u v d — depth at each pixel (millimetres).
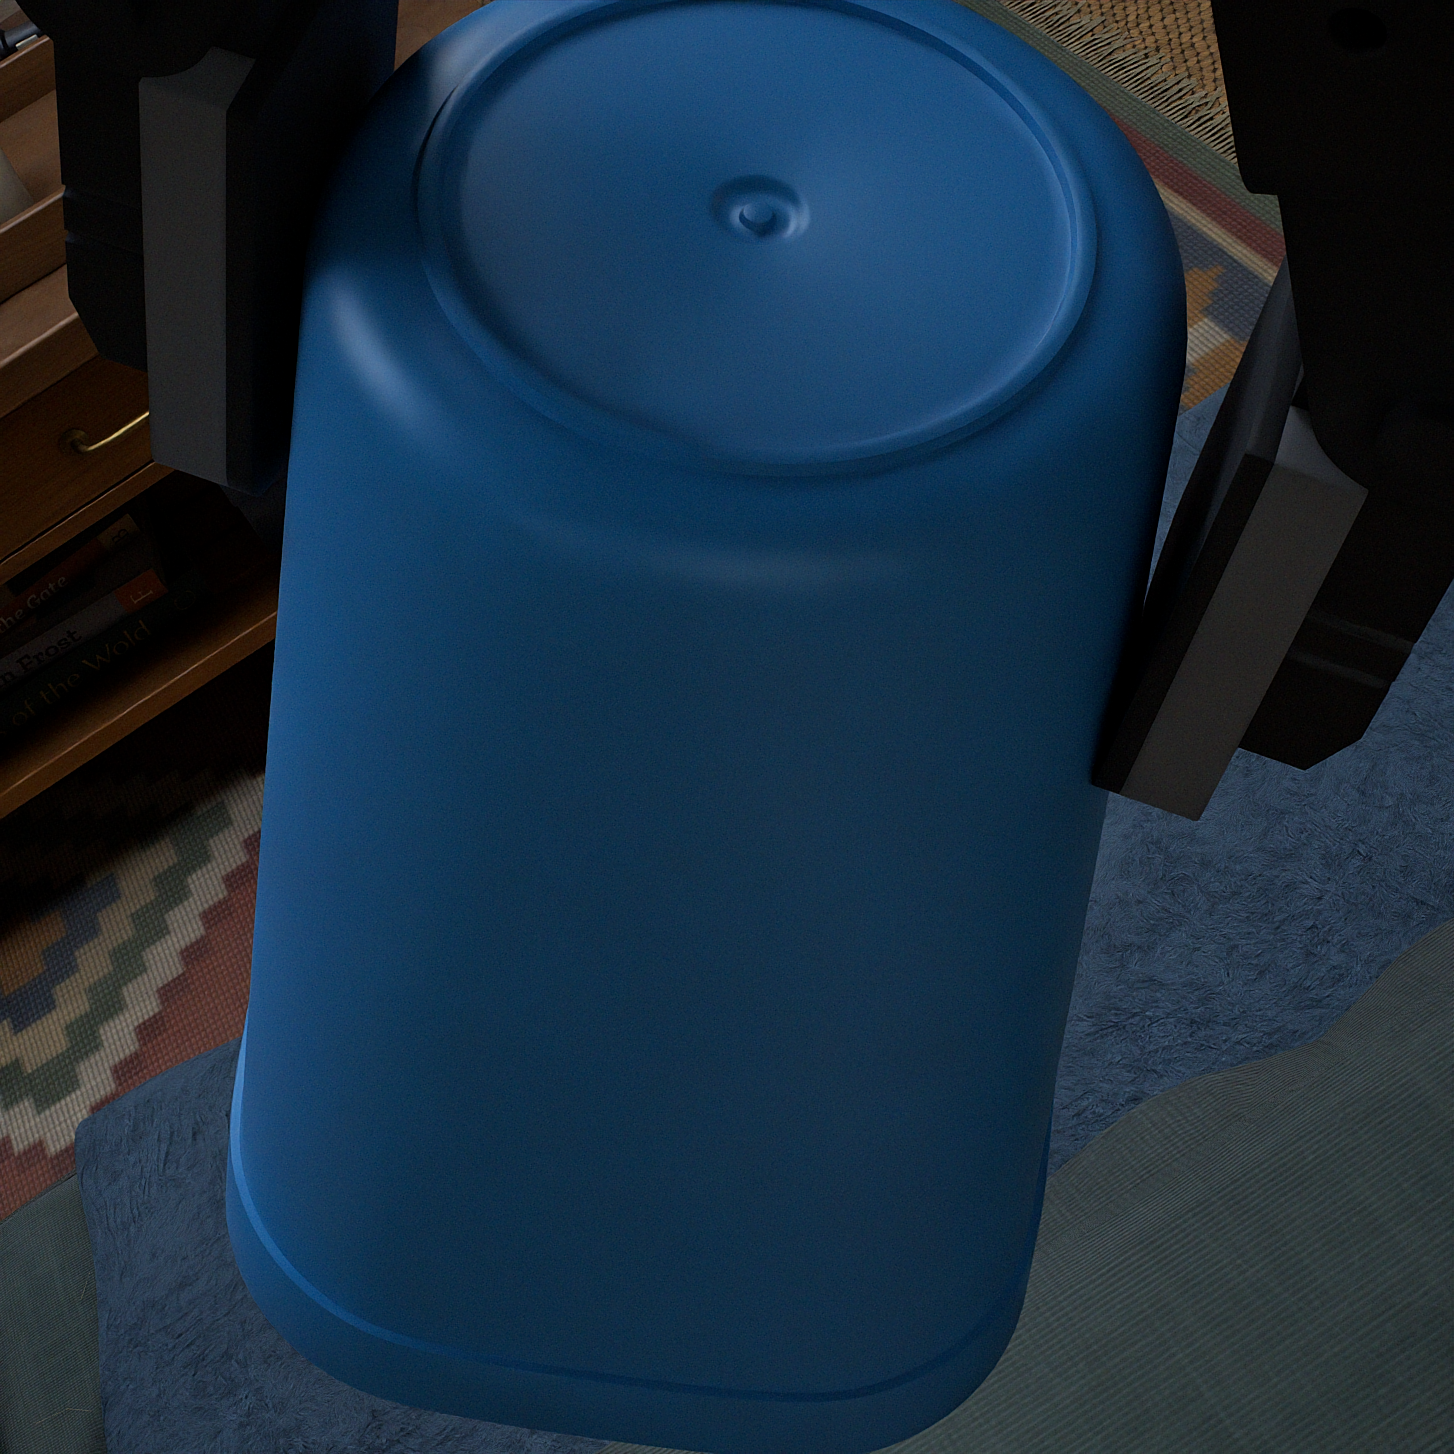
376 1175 213
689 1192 206
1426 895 1118
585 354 165
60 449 2071
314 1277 229
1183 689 176
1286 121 130
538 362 165
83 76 169
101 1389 1242
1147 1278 519
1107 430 167
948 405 165
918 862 180
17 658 2253
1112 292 171
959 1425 512
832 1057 194
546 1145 204
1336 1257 502
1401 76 126
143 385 2070
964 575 163
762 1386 227
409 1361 229
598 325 167
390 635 174
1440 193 131
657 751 171
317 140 176
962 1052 199
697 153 175
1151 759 183
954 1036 197
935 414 165
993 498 163
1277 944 1151
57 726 2262
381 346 166
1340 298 145
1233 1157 537
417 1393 233
